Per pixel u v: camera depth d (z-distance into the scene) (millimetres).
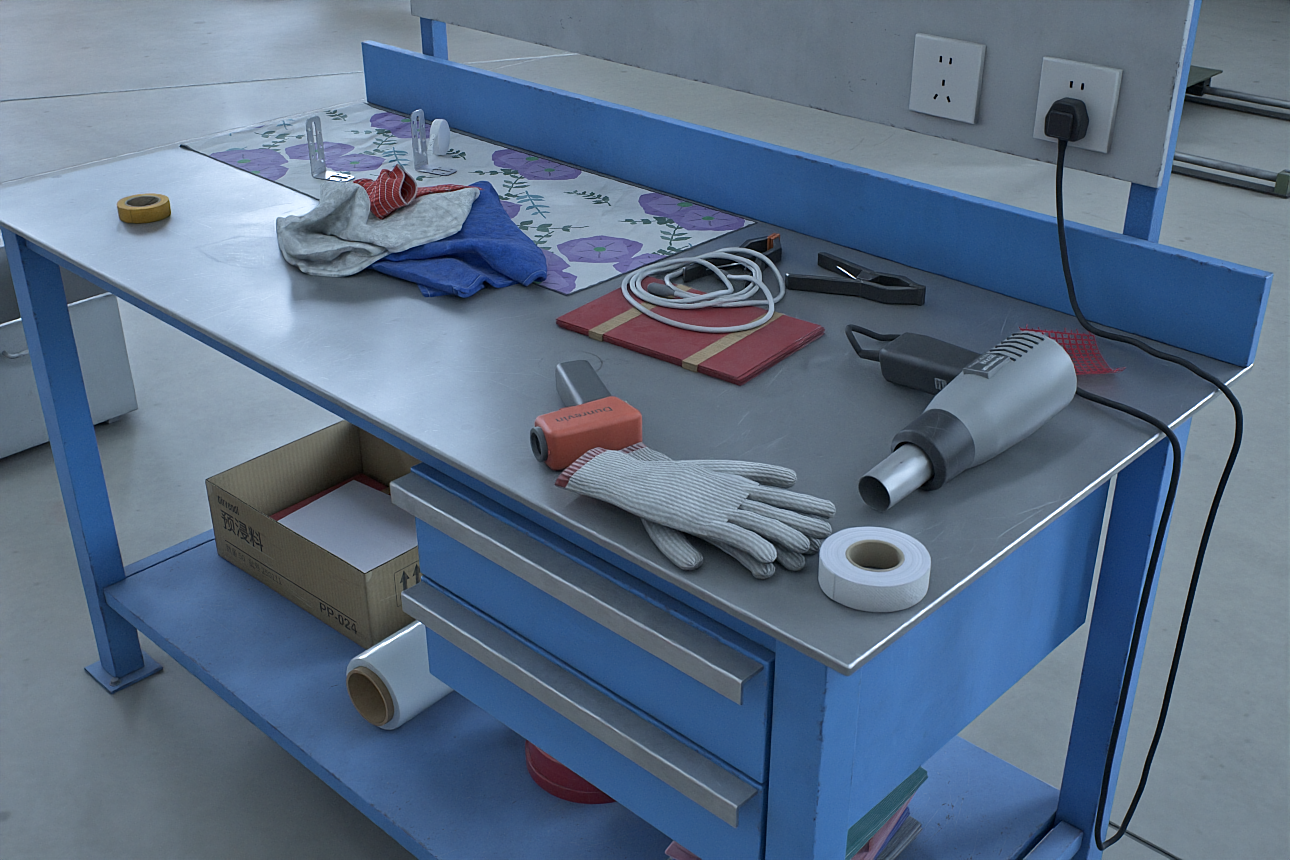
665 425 1325
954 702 1406
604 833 1710
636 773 1292
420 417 1340
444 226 1688
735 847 1223
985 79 1535
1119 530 1536
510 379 1413
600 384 1322
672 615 1171
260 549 2144
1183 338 1470
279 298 1598
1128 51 1413
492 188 1877
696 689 1184
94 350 2934
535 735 1395
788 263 1694
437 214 1709
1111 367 1437
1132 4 1393
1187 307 1455
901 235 1676
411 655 1856
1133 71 1416
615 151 1969
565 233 1784
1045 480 1234
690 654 1127
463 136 2165
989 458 1234
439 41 2209
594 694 1284
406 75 2243
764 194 1804
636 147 1937
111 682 2236
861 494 1191
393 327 1527
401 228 1691
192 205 1883
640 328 1504
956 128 1582
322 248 1649
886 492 1202
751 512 1127
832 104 1690
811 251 1730
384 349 1476
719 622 1156
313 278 1652
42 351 1976
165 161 2055
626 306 1557
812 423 1329
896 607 1057
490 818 1733
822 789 1124
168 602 2140
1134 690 1649
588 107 1976
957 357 1330
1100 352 1469
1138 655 1616
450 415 1343
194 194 1923
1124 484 1511
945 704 1391
